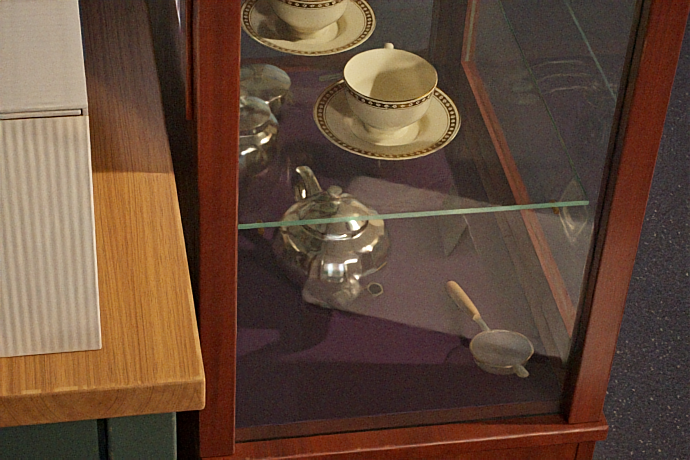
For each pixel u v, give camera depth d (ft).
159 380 4.103
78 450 4.412
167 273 4.406
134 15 5.349
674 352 8.584
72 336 4.126
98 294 4.060
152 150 4.811
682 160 9.850
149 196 4.649
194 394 4.142
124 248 4.474
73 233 3.918
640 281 8.997
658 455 8.027
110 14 5.347
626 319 8.758
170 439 4.374
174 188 4.685
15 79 3.752
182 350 4.186
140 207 4.610
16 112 3.681
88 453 4.426
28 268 3.963
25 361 4.129
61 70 3.788
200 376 4.121
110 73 5.095
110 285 4.358
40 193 3.826
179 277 4.396
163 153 4.803
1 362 4.122
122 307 4.296
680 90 10.407
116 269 4.408
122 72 5.103
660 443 8.088
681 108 10.258
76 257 3.966
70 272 3.993
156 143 4.837
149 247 4.483
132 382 4.093
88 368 4.121
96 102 4.977
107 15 5.341
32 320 4.070
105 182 4.687
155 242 4.500
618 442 8.078
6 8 3.972
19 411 4.077
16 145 3.729
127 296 4.329
